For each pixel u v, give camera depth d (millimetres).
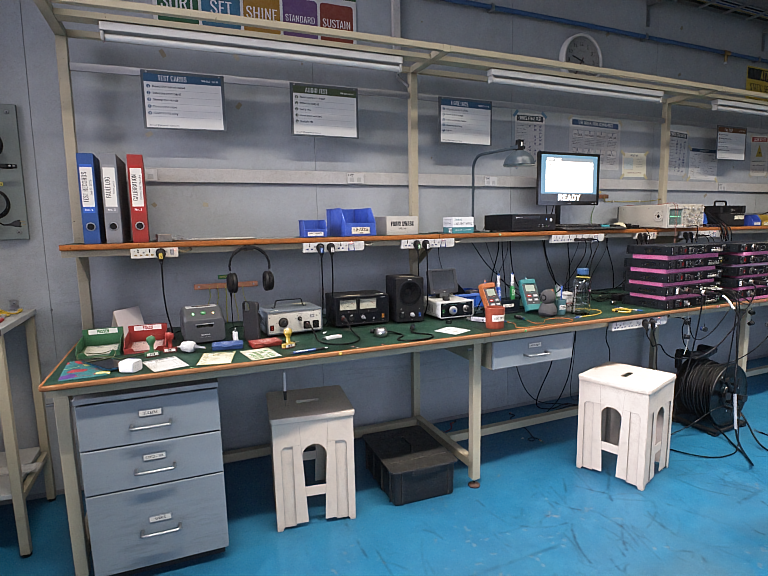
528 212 2898
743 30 3449
